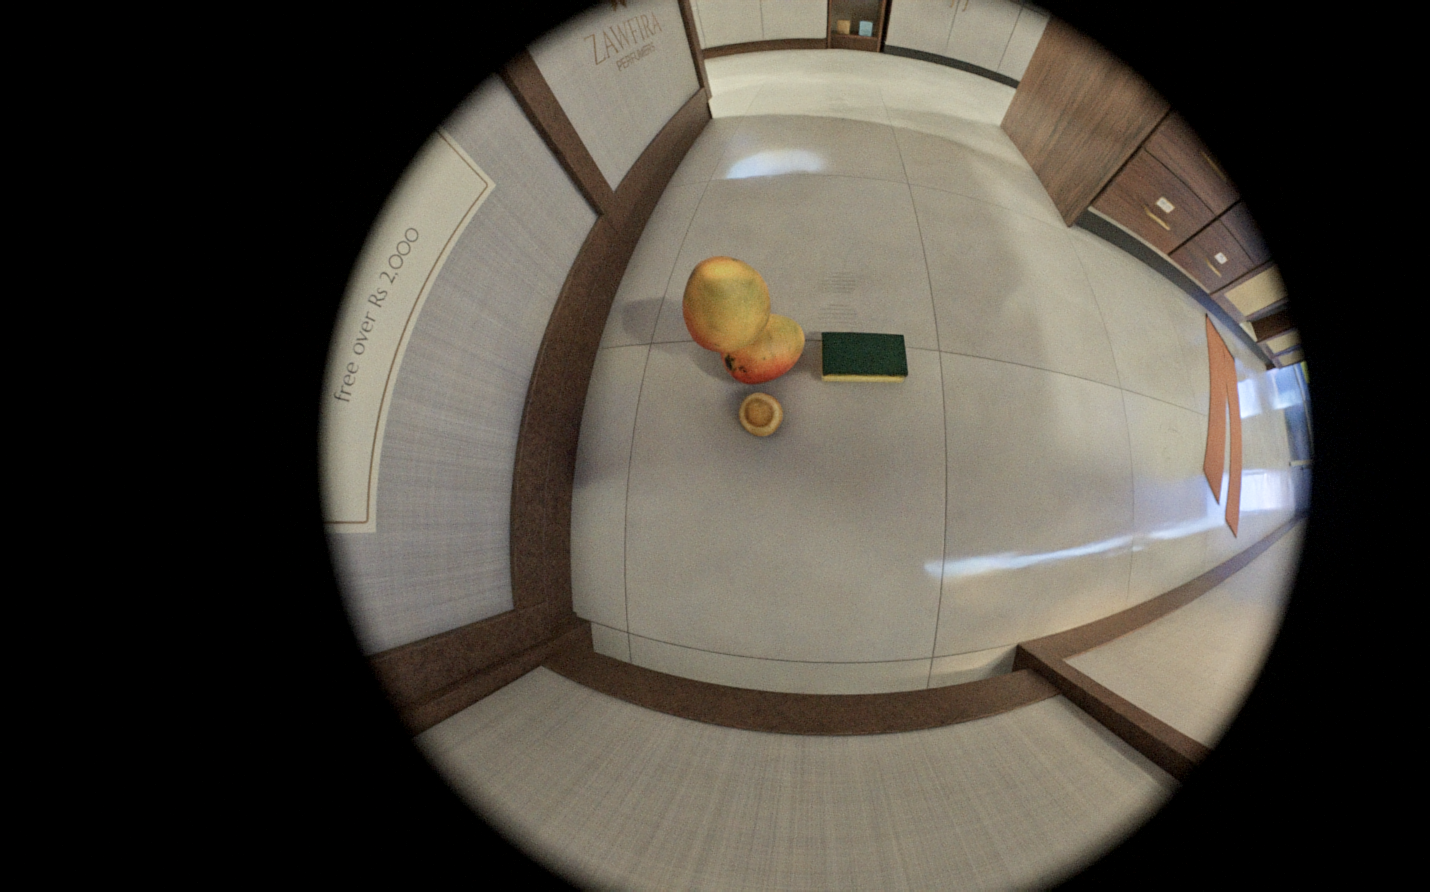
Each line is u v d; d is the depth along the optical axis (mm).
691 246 554
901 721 292
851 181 594
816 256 546
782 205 575
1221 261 331
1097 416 498
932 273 543
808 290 531
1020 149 669
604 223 404
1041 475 477
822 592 448
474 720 120
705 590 446
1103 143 327
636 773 166
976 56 763
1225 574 349
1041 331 527
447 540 191
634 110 339
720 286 266
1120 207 424
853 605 444
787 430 488
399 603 105
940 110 720
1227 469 479
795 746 254
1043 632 428
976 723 267
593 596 437
